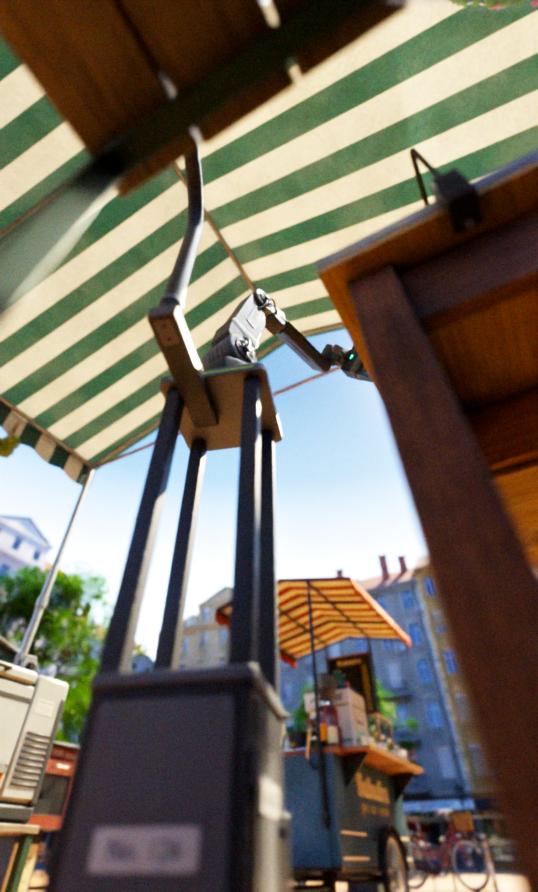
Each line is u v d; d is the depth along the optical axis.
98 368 2.665
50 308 2.402
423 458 0.333
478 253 0.493
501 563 0.259
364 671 4.828
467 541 0.277
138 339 2.631
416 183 1.945
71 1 0.331
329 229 2.226
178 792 0.350
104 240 2.296
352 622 4.730
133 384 2.795
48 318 2.427
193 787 0.351
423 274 0.519
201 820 0.336
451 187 0.481
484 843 7.624
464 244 0.518
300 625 4.796
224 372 0.728
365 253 0.535
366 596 4.045
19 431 2.668
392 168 1.923
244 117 0.383
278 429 0.818
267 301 1.141
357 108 1.791
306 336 2.874
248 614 0.445
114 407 2.854
